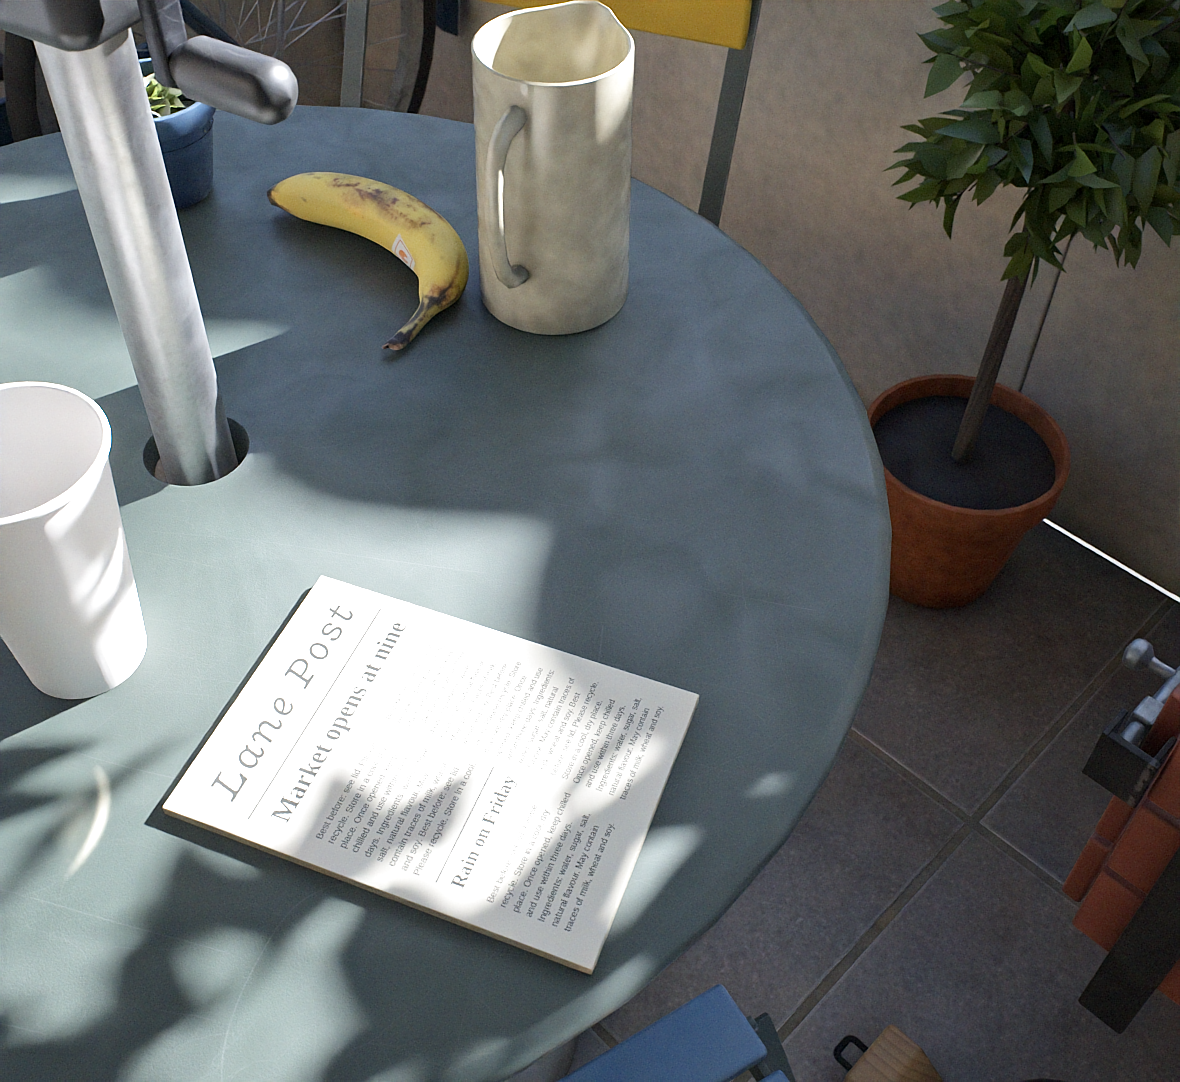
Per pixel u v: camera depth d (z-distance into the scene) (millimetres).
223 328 845
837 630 679
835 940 1329
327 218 906
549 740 625
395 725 630
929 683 1549
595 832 591
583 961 550
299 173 970
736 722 640
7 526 538
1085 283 1503
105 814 602
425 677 650
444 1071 525
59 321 849
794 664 664
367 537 722
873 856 1394
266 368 819
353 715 634
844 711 647
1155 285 1441
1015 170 1162
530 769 614
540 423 786
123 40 579
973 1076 1238
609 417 790
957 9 1168
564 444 773
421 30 2006
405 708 637
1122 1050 1255
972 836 1411
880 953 1320
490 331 845
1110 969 917
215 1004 543
